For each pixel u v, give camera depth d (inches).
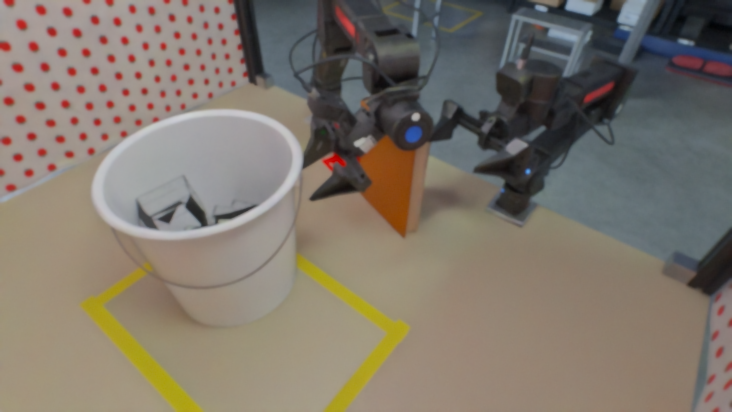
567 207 77.16
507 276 29.73
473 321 27.04
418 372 24.51
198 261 20.75
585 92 28.20
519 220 33.18
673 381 24.32
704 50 119.76
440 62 121.56
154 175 25.86
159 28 39.26
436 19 128.30
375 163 31.34
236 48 46.84
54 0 31.84
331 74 35.63
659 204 78.14
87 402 22.97
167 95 42.85
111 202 21.58
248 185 29.69
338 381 24.05
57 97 34.66
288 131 24.65
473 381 24.17
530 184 30.21
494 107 103.25
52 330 26.10
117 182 22.89
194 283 22.31
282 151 25.70
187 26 41.15
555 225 33.52
